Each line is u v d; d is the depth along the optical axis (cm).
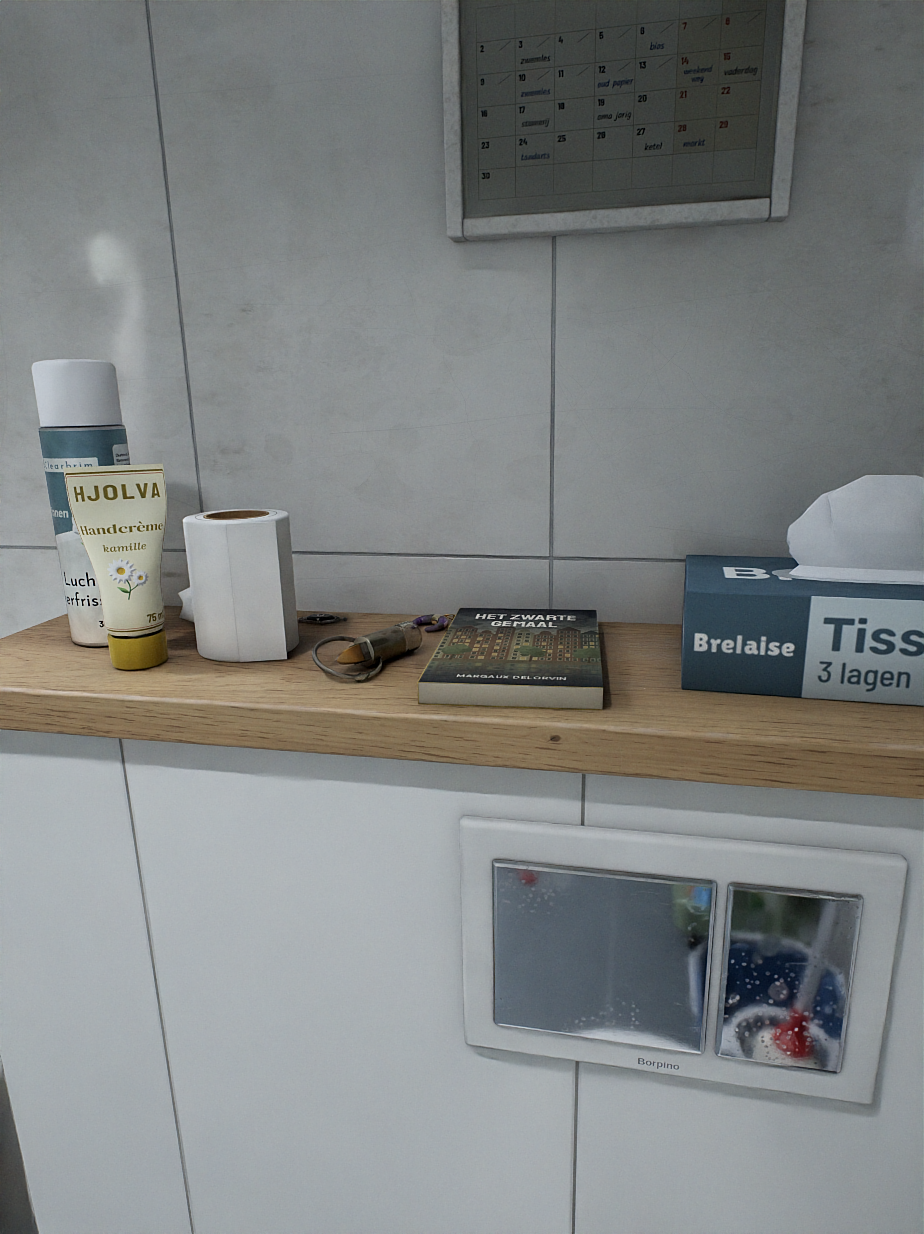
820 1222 50.2
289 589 55.9
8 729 51.4
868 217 52.1
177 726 48.5
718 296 55.2
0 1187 97.8
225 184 60.1
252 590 53.2
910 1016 45.2
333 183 58.5
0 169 63.4
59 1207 65.5
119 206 62.2
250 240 60.8
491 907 47.9
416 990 52.0
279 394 63.6
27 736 53.0
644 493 59.8
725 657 46.7
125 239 62.8
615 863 45.4
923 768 39.9
